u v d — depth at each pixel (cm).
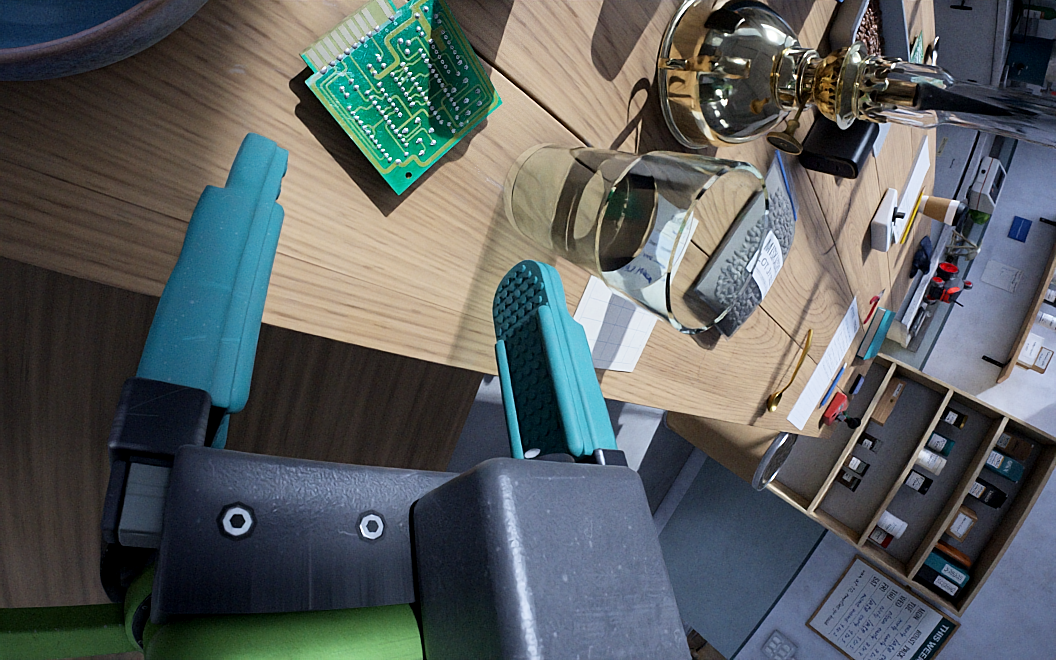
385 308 22.9
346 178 19.0
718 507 296.7
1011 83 209.7
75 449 27.4
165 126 13.8
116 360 27.7
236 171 8.6
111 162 13.0
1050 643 154.6
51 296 23.4
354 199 19.6
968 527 182.6
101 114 12.2
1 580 25.1
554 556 5.1
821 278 66.4
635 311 36.9
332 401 41.2
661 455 286.1
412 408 47.7
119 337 27.4
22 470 24.9
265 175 8.9
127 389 5.2
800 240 54.5
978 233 226.8
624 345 37.9
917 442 227.0
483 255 25.4
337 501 5.7
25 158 11.0
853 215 65.7
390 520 6.1
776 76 25.0
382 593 5.5
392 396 45.4
